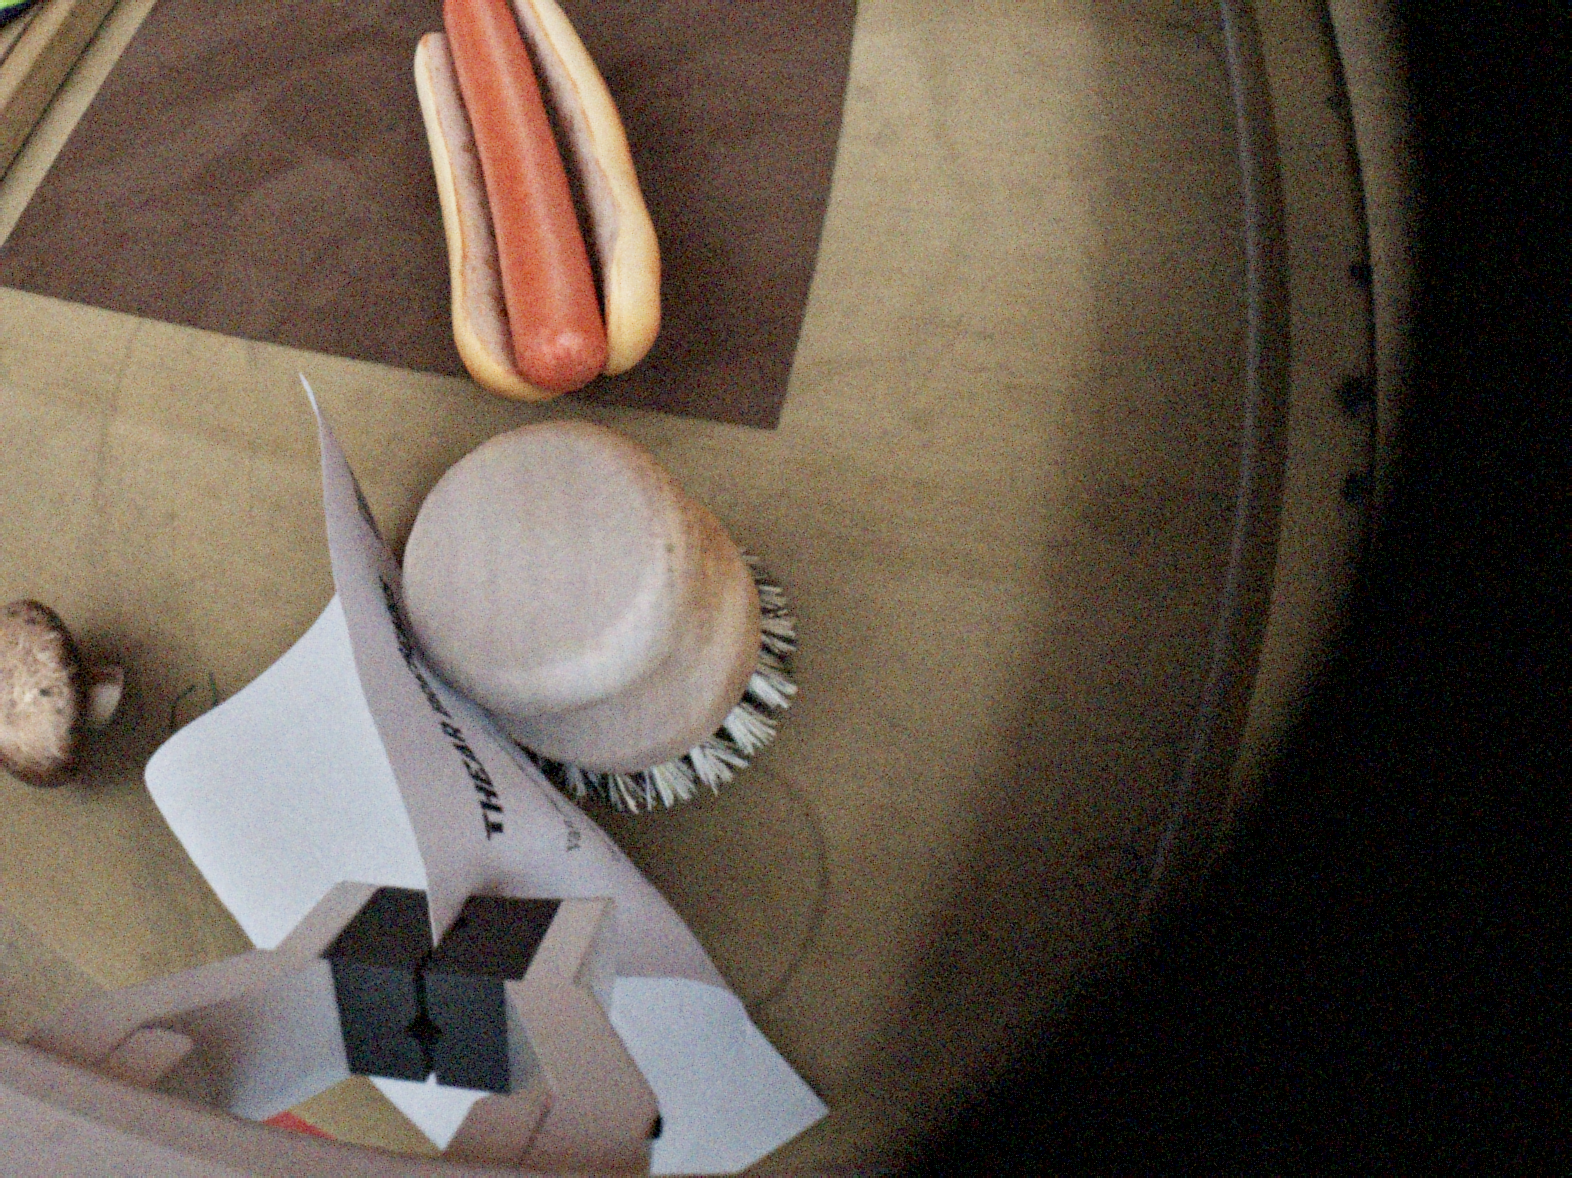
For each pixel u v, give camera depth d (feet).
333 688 0.691
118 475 0.960
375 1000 0.248
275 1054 0.237
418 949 0.255
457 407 0.810
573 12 1.000
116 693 0.773
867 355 0.643
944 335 0.614
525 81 0.828
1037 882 0.367
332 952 0.259
